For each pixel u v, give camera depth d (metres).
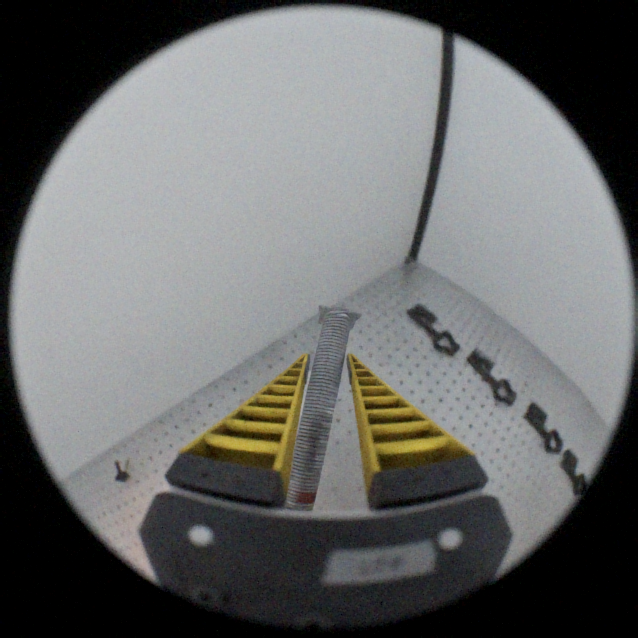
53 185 0.070
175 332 0.267
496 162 0.305
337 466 0.289
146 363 0.254
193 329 0.286
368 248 0.457
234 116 0.157
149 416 0.302
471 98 0.247
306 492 0.117
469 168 0.362
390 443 0.075
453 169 0.393
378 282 0.553
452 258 0.525
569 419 0.276
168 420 0.317
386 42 0.152
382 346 0.429
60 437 0.160
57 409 0.152
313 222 0.321
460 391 0.360
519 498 0.206
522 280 0.390
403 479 0.057
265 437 0.088
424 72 0.223
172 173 0.158
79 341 0.162
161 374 0.283
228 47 0.092
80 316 0.154
